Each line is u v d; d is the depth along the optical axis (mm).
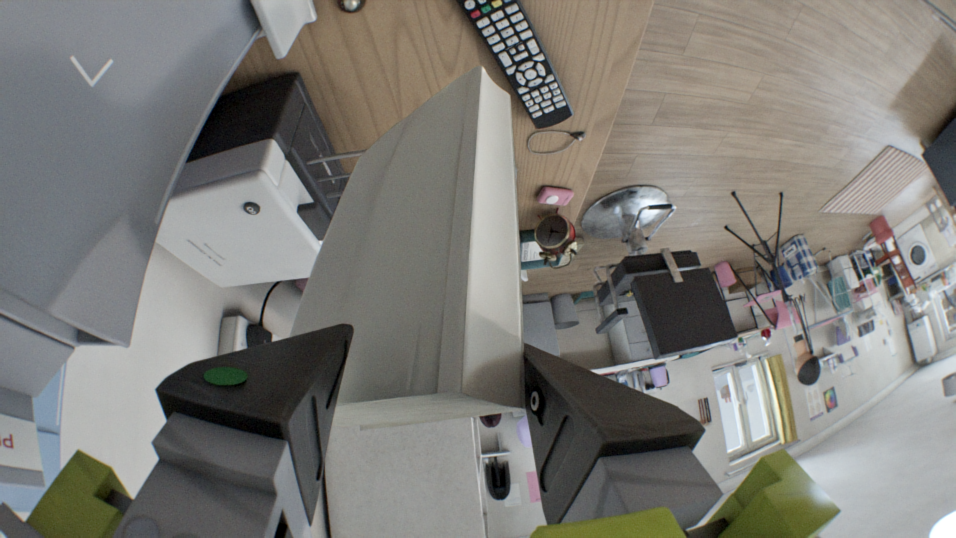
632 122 1341
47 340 72
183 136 126
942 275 2242
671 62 1045
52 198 55
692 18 860
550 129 430
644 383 2983
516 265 122
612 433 57
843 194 1899
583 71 346
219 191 237
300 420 52
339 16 255
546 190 535
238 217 273
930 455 850
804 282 3452
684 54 1005
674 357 2779
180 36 108
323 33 268
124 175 90
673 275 1533
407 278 114
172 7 96
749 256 2932
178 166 124
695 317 1415
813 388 2955
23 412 61
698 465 54
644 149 1503
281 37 188
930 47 517
